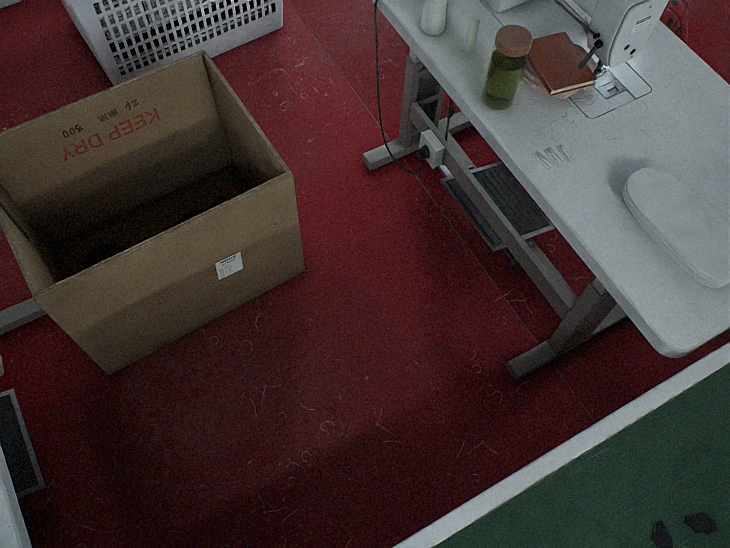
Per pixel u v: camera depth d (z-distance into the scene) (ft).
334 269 6.817
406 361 6.361
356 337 6.467
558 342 6.116
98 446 5.920
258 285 6.471
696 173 4.393
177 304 5.907
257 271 6.239
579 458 3.462
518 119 4.579
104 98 5.704
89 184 6.436
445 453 5.956
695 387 3.659
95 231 6.950
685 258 3.978
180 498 5.726
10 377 6.202
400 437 6.015
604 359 6.416
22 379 6.196
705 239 4.014
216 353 6.358
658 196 4.156
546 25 5.022
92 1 6.612
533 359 6.229
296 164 7.437
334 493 5.773
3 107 7.735
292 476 5.833
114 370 6.208
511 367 6.193
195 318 6.289
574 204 4.255
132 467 5.840
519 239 6.004
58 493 5.724
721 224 4.068
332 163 7.454
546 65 4.560
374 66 8.169
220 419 6.058
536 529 3.292
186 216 7.051
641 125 4.578
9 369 6.239
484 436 6.036
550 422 6.111
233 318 6.534
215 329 6.475
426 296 6.694
